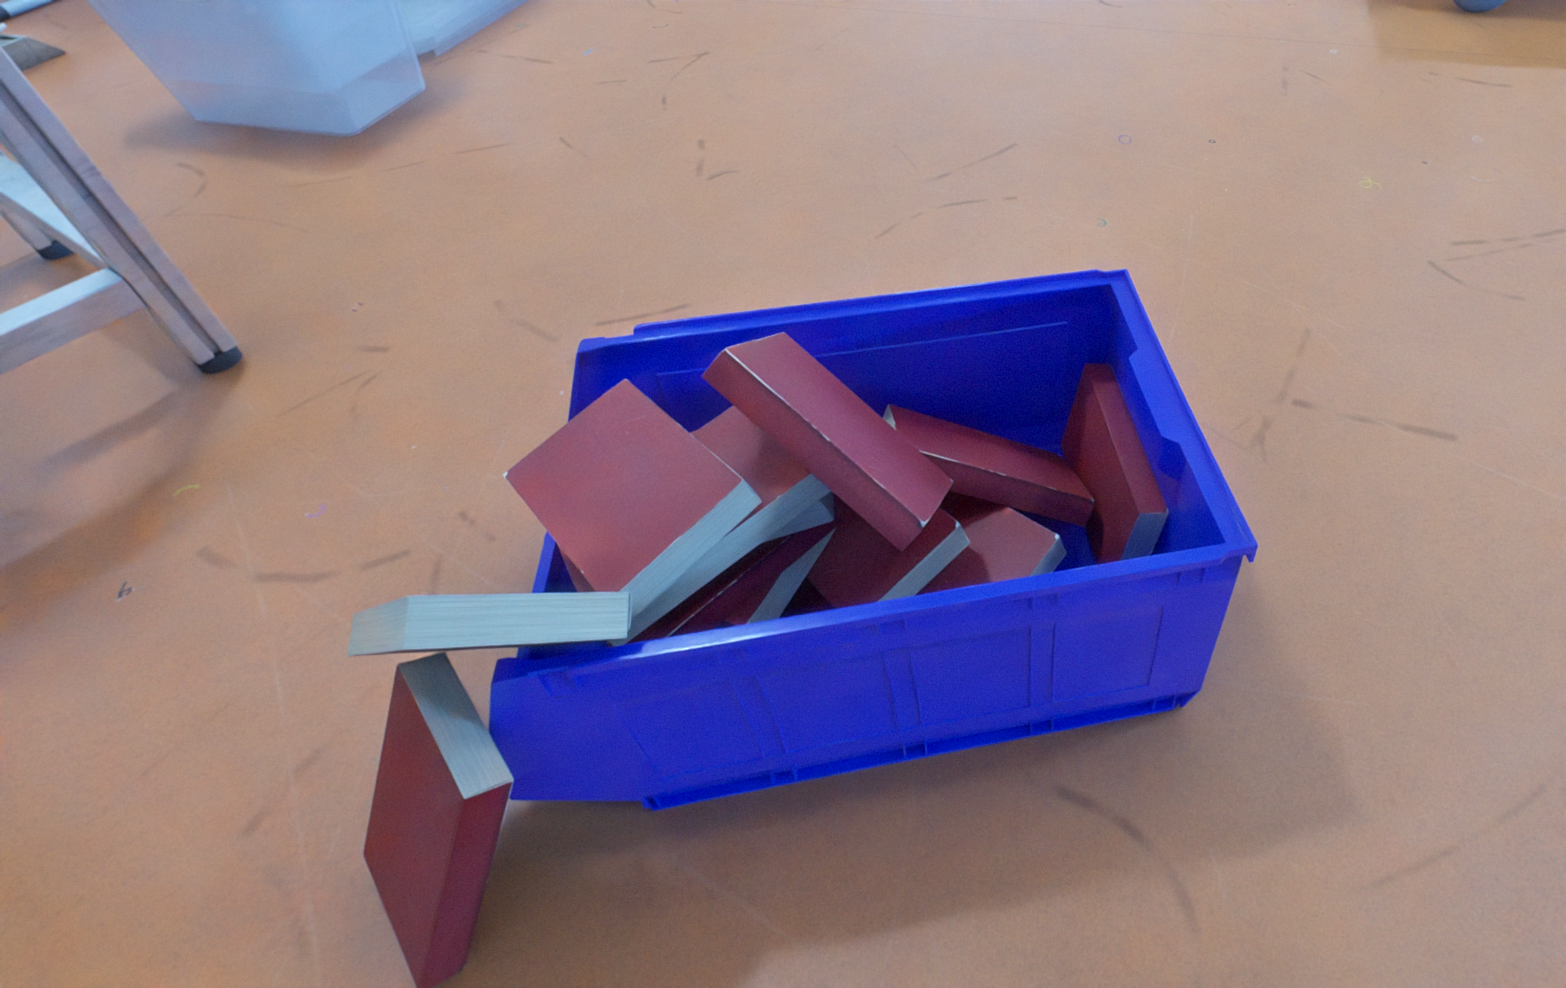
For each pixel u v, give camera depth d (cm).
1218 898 60.0
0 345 82.4
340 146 135.8
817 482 62.2
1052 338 81.1
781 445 59.0
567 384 97.0
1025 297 76.8
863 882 60.7
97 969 57.1
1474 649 73.6
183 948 57.9
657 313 106.0
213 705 70.1
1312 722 69.0
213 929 58.7
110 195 85.2
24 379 97.7
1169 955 57.6
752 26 169.9
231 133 138.9
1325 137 137.7
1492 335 103.0
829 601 66.3
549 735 54.9
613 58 159.3
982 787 65.4
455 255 114.8
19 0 174.0
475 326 104.3
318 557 80.4
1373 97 147.7
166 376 98.0
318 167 131.2
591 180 128.4
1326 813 64.0
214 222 120.5
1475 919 59.1
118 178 128.9
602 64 157.4
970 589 54.6
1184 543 67.5
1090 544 81.0
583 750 56.9
